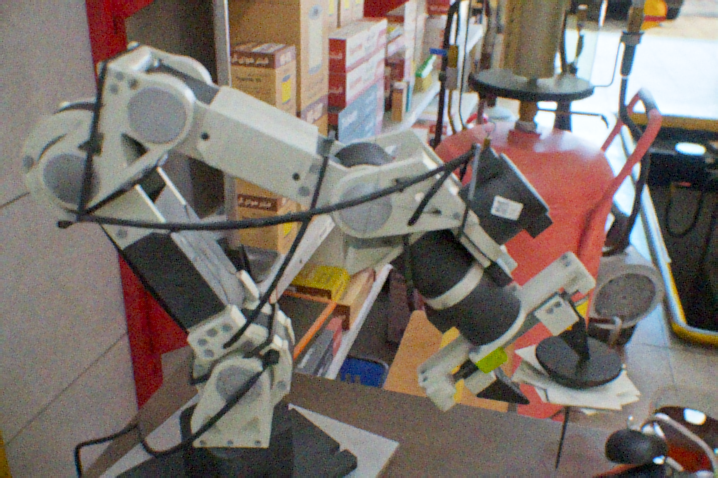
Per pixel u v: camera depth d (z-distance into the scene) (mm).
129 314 1077
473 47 4929
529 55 1392
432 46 2522
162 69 484
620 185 1332
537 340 1490
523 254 1400
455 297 527
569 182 1358
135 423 672
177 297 516
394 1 1792
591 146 1484
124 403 1115
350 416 728
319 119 1212
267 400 550
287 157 471
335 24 1342
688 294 5216
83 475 640
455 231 506
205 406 550
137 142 485
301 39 1067
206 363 546
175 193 538
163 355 1221
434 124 2441
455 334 1131
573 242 1407
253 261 1101
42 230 867
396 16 2129
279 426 596
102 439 667
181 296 516
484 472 661
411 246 508
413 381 1022
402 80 1962
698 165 4183
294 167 474
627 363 2086
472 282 526
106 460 659
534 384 599
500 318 541
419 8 2322
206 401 548
